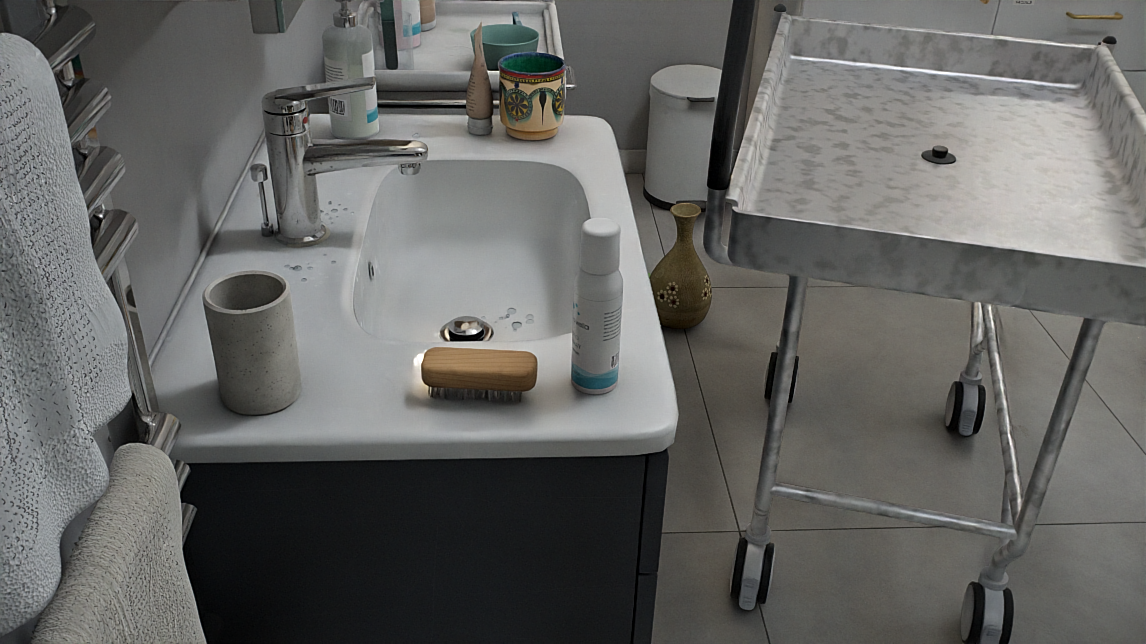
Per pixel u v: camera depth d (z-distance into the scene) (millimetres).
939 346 2537
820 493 1651
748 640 1754
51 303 464
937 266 1334
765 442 1622
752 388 2366
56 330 469
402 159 1063
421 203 1317
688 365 2436
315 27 1733
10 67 469
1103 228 1532
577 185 1266
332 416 852
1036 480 1535
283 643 950
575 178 1272
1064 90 2038
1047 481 1531
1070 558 1941
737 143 3313
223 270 1046
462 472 859
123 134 858
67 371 479
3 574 419
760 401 2325
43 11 548
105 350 552
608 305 843
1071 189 1645
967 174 1682
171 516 659
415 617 943
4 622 427
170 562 652
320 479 853
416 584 922
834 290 2750
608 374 880
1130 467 2170
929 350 2521
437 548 901
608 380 884
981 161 1729
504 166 1310
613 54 3136
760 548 1788
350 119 1319
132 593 602
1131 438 2253
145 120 911
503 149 1325
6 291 446
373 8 1956
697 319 2525
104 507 613
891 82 2047
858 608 1821
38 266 453
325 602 926
